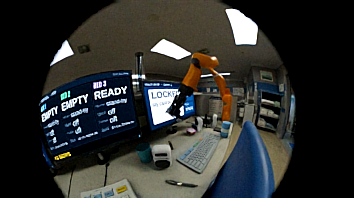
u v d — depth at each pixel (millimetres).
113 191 145
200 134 588
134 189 197
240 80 3307
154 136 632
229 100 582
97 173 219
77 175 131
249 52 703
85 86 173
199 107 1038
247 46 545
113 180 215
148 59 2132
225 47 1062
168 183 234
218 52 1438
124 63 1976
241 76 2973
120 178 237
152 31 816
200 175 249
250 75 1656
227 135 467
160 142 539
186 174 269
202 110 1013
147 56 1904
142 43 1177
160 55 1960
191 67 290
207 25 528
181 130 700
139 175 271
